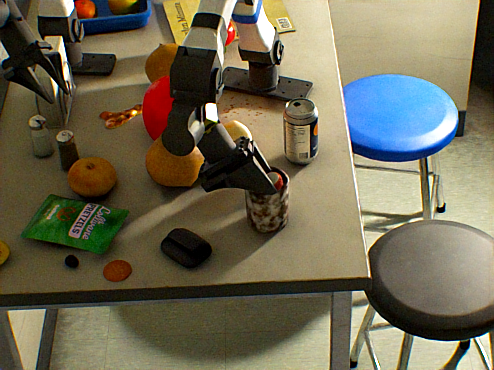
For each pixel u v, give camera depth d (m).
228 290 1.738
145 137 2.041
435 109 2.528
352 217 1.841
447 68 3.002
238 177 1.714
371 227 2.654
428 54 2.967
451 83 3.038
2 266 1.784
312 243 1.795
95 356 2.570
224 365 2.532
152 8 2.409
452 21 2.894
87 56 2.247
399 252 2.160
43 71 2.005
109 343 2.600
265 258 1.772
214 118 1.690
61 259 1.791
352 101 2.566
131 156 1.997
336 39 2.925
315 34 2.297
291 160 1.948
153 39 2.309
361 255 1.768
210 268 1.759
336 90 2.134
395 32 2.914
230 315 2.655
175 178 1.865
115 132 2.057
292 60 2.223
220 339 2.595
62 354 2.580
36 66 2.020
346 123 2.049
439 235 2.193
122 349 2.584
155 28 2.343
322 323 2.622
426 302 2.051
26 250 1.811
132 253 1.795
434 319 2.022
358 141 2.459
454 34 2.923
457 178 3.023
